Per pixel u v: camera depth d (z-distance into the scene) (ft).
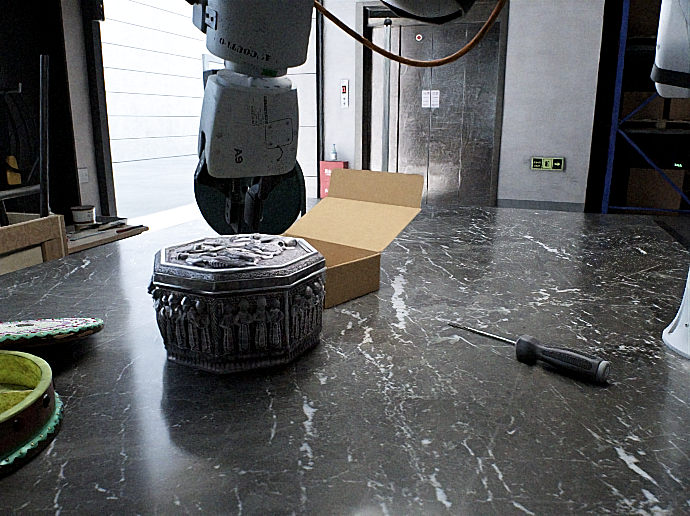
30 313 2.526
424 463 1.432
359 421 1.635
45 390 1.507
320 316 2.192
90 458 1.435
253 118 1.740
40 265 3.378
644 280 3.112
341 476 1.378
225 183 1.888
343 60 21.703
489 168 21.514
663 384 1.859
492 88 20.761
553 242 4.100
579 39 18.795
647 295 2.838
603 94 23.501
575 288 2.958
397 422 1.631
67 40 10.208
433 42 21.144
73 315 2.507
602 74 23.325
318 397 1.778
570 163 19.871
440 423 1.625
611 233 4.453
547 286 2.993
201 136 1.802
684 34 1.873
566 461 1.435
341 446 1.507
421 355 2.103
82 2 10.412
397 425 1.614
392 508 1.261
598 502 1.274
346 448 1.498
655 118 19.595
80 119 10.713
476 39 1.647
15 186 8.025
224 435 1.556
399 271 3.284
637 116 19.764
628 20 19.124
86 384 1.846
